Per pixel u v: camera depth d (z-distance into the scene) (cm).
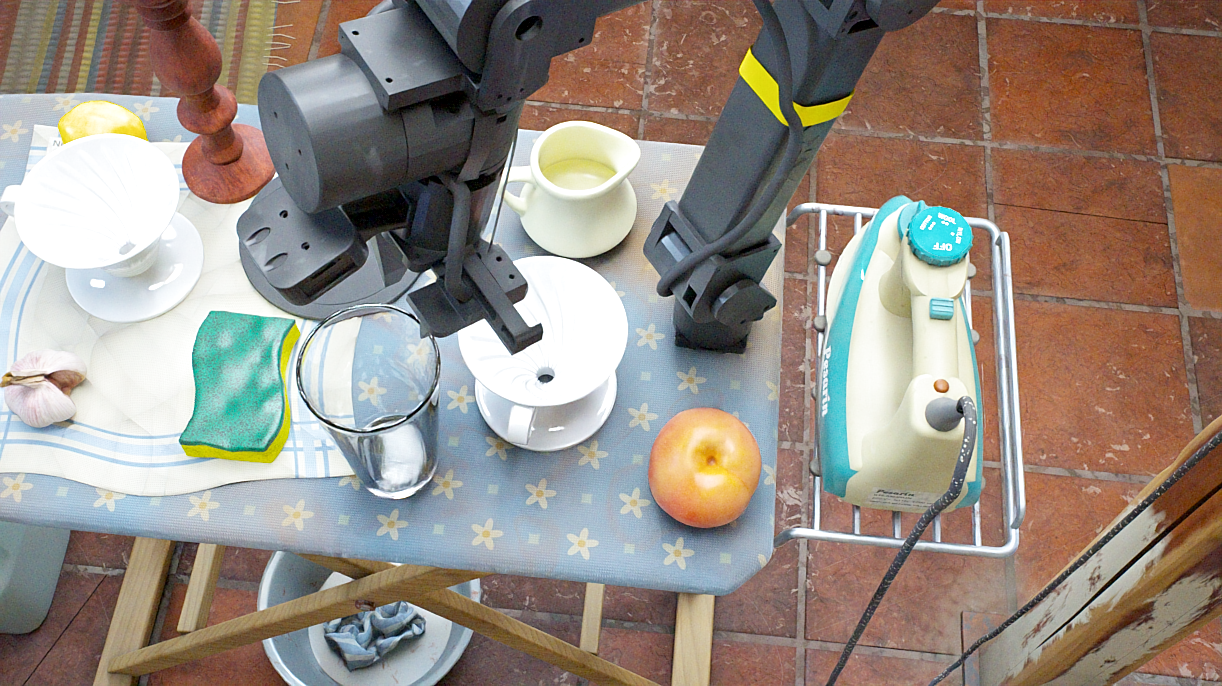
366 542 88.6
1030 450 188.9
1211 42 227.3
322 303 96.6
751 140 76.5
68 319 96.3
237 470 90.5
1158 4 231.4
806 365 195.3
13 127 104.8
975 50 225.6
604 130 95.6
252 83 218.9
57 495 89.7
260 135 103.5
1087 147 215.8
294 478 90.6
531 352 92.2
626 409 93.6
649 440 92.5
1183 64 224.8
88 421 92.3
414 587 120.0
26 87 217.4
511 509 89.8
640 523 89.4
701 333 93.4
